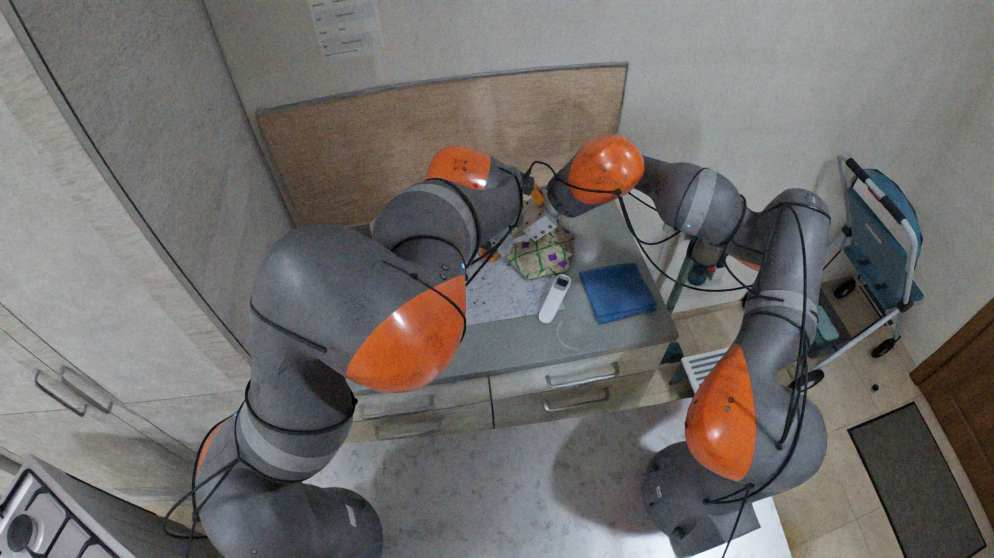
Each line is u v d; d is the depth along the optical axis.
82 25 0.449
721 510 0.769
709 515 0.794
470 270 1.248
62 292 0.644
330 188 1.254
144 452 1.188
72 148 0.464
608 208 1.389
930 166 1.635
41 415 0.937
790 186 1.595
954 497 1.495
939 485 1.542
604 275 1.206
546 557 0.888
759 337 0.700
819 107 1.315
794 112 1.321
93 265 0.619
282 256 0.426
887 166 1.592
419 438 1.064
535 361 1.073
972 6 1.022
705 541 0.819
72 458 1.173
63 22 0.412
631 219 1.594
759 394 0.636
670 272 1.883
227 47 0.898
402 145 1.195
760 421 0.612
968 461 1.540
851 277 2.257
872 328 1.622
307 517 0.626
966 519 1.422
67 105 0.436
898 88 1.279
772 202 0.831
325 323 0.418
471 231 0.631
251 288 0.975
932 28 1.091
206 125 0.825
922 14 1.051
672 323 1.124
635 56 1.113
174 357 0.846
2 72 0.360
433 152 1.231
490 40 1.026
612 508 0.947
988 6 1.019
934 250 1.702
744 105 1.278
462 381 1.113
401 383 0.452
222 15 0.840
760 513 0.909
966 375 1.567
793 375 1.972
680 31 1.069
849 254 1.797
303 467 0.511
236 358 0.881
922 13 1.048
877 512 1.528
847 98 1.296
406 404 1.161
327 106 1.062
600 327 1.125
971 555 1.325
